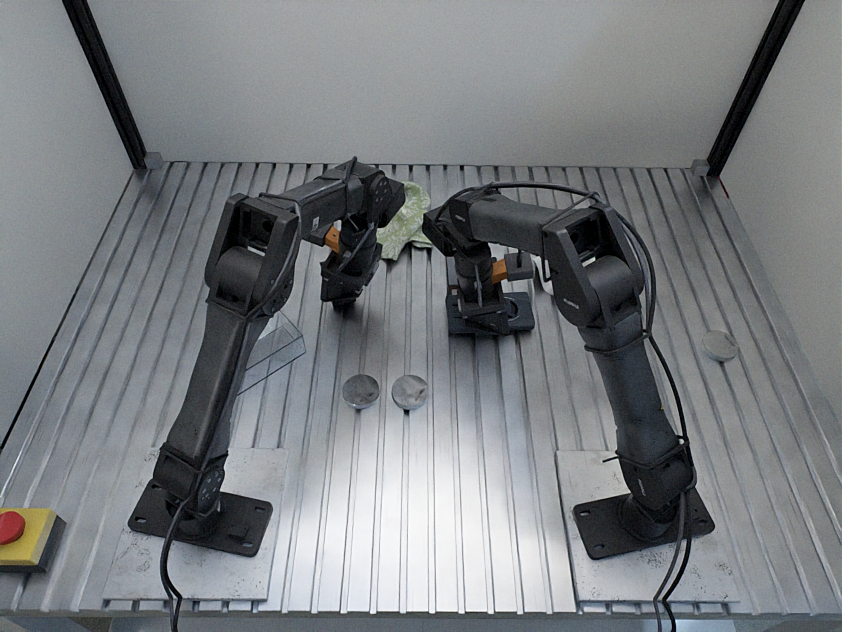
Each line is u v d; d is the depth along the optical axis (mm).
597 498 885
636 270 711
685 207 1310
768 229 1185
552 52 1184
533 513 881
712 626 1272
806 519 888
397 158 1377
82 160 1154
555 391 1012
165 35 1159
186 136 1332
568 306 719
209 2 1112
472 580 821
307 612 797
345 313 1126
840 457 944
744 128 1275
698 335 1091
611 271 702
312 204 766
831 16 1011
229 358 729
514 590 814
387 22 1140
